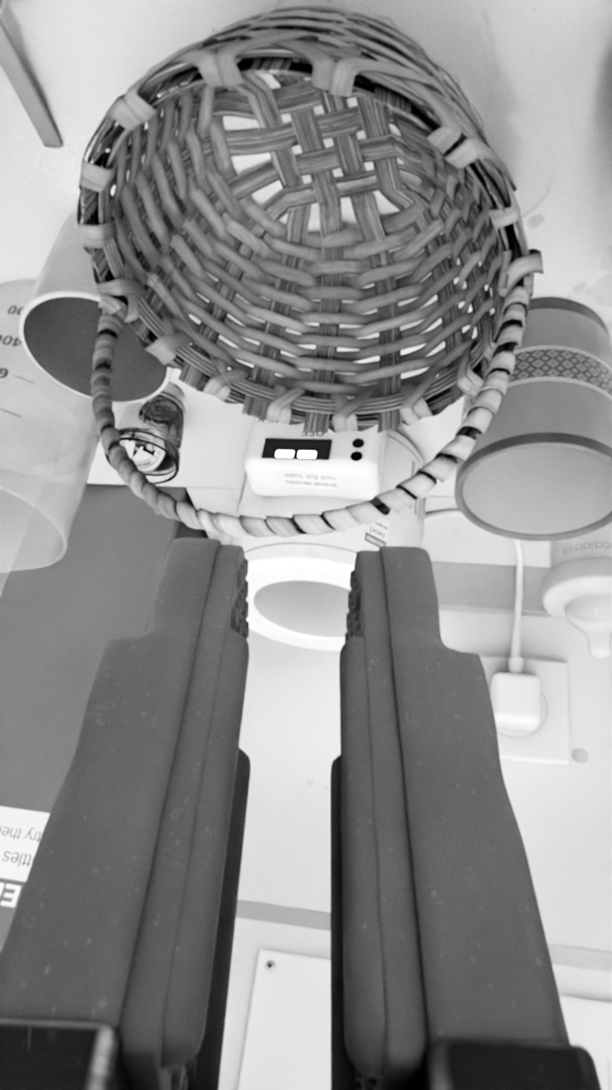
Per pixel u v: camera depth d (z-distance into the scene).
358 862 0.073
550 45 0.327
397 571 0.107
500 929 0.066
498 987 0.062
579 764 0.596
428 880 0.070
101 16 0.343
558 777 0.593
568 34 0.322
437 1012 0.061
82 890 0.068
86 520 0.656
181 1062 0.061
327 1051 0.517
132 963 0.064
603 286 0.424
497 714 0.592
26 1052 0.056
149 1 0.335
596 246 0.404
